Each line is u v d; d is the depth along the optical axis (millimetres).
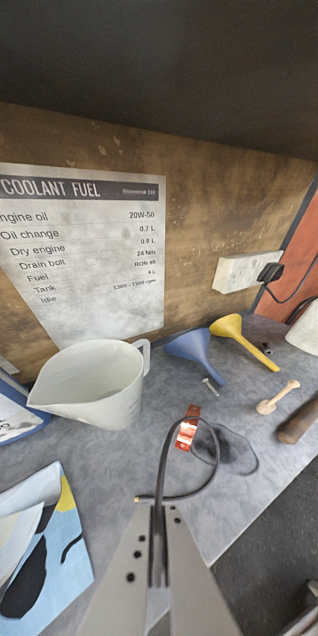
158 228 247
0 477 222
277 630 520
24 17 75
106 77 109
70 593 151
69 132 154
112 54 94
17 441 257
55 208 182
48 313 251
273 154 256
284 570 607
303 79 115
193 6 73
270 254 354
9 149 145
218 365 379
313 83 118
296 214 365
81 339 310
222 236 311
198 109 144
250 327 504
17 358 275
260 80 114
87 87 116
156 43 88
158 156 194
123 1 71
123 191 200
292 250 507
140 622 54
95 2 71
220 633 52
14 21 77
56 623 140
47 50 90
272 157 259
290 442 236
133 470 225
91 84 114
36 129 145
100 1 71
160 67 102
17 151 147
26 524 181
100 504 199
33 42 86
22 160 152
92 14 75
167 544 80
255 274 375
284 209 340
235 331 412
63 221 192
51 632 137
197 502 198
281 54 96
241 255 346
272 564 618
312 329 378
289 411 287
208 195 250
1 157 146
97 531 181
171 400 309
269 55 97
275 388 325
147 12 75
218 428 266
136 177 197
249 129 180
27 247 192
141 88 119
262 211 317
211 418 280
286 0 72
